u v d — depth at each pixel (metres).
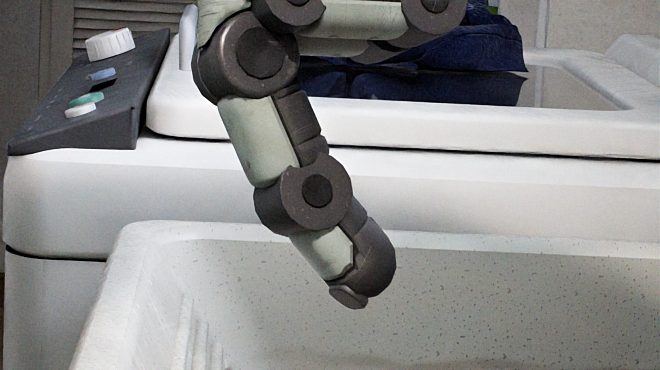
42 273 1.271
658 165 1.308
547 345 1.235
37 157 1.262
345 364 1.231
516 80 1.761
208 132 1.291
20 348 1.286
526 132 1.302
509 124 1.300
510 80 1.758
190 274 1.201
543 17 2.265
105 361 0.887
